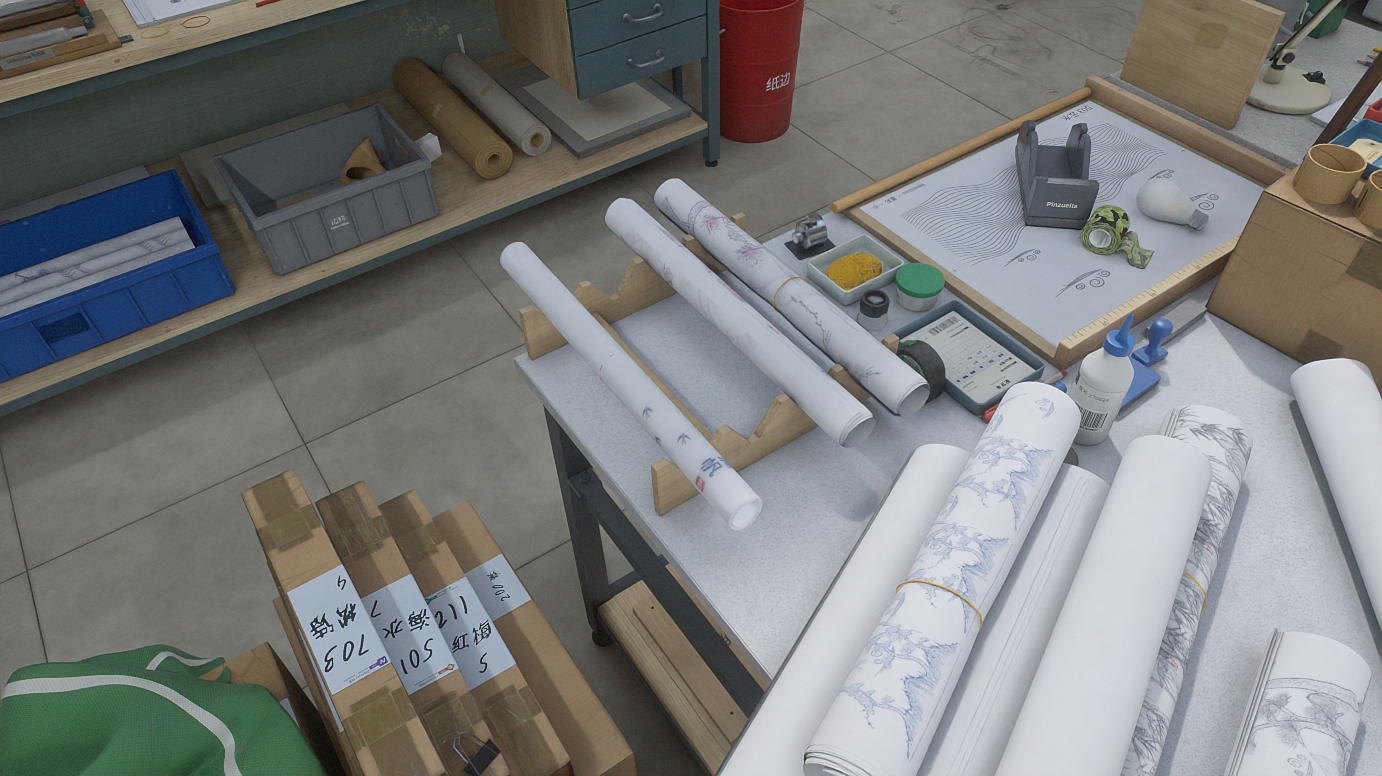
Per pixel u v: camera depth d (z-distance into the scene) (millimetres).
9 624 1877
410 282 2588
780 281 1219
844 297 1320
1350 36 1803
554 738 1181
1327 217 1122
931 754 788
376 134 2640
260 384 2328
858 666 804
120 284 2131
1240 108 1560
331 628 1127
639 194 2849
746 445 1105
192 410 2273
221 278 2276
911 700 768
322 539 1219
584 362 1269
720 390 1226
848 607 899
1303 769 800
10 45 1731
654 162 2967
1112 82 1728
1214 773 871
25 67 1751
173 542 2005
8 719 1178
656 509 1088
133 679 1193
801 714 823
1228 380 1215
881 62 3377
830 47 3466
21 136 2534
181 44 1855
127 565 1967
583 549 1556
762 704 864
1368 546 980
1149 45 1638
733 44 2782
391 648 1190
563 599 1884
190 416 2259
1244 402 1188
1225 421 1061
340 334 2448
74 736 1165
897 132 3052
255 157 2482
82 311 2123
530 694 1222
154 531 2026
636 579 1747
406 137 2469
